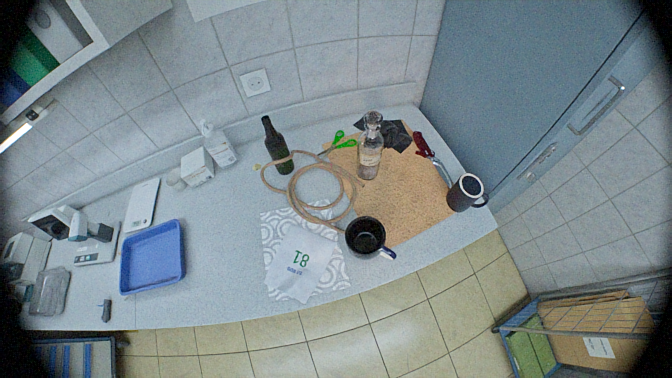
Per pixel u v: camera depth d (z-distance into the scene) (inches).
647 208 13.71
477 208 22.00
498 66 16.63
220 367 36.27
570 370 22.54
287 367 37.71
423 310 44.41
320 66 24.06
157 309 16.12
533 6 10.06
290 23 18.36
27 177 14.24
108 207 23.63
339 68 25.08
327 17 18.86
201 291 17.84
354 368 37.52
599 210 22.36
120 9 6.20
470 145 25.47
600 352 17.06
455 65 22.89
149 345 36.52
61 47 4.47
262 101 25.58
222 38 16.98
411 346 39.58
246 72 21.39
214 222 22.37
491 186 23.23
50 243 18.63
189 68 17.97
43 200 18.58
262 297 17.89
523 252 43.97
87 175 20.81
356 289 18.27
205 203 23.81
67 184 19.64
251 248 20.70
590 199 24.13
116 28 6.17
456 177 24.51
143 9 8.20
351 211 22.76
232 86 22.15
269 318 44.74
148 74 16.05
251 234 21.57
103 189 23.56
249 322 43.87
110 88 14.62
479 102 21.36
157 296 16.96
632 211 16.16
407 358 37.95
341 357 39.24
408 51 25.18
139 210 22.53
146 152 23.74
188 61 17.29
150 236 20.76
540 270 37.95
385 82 29.01
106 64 12.60
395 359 38.12
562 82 10.65
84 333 30.43
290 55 21.58
